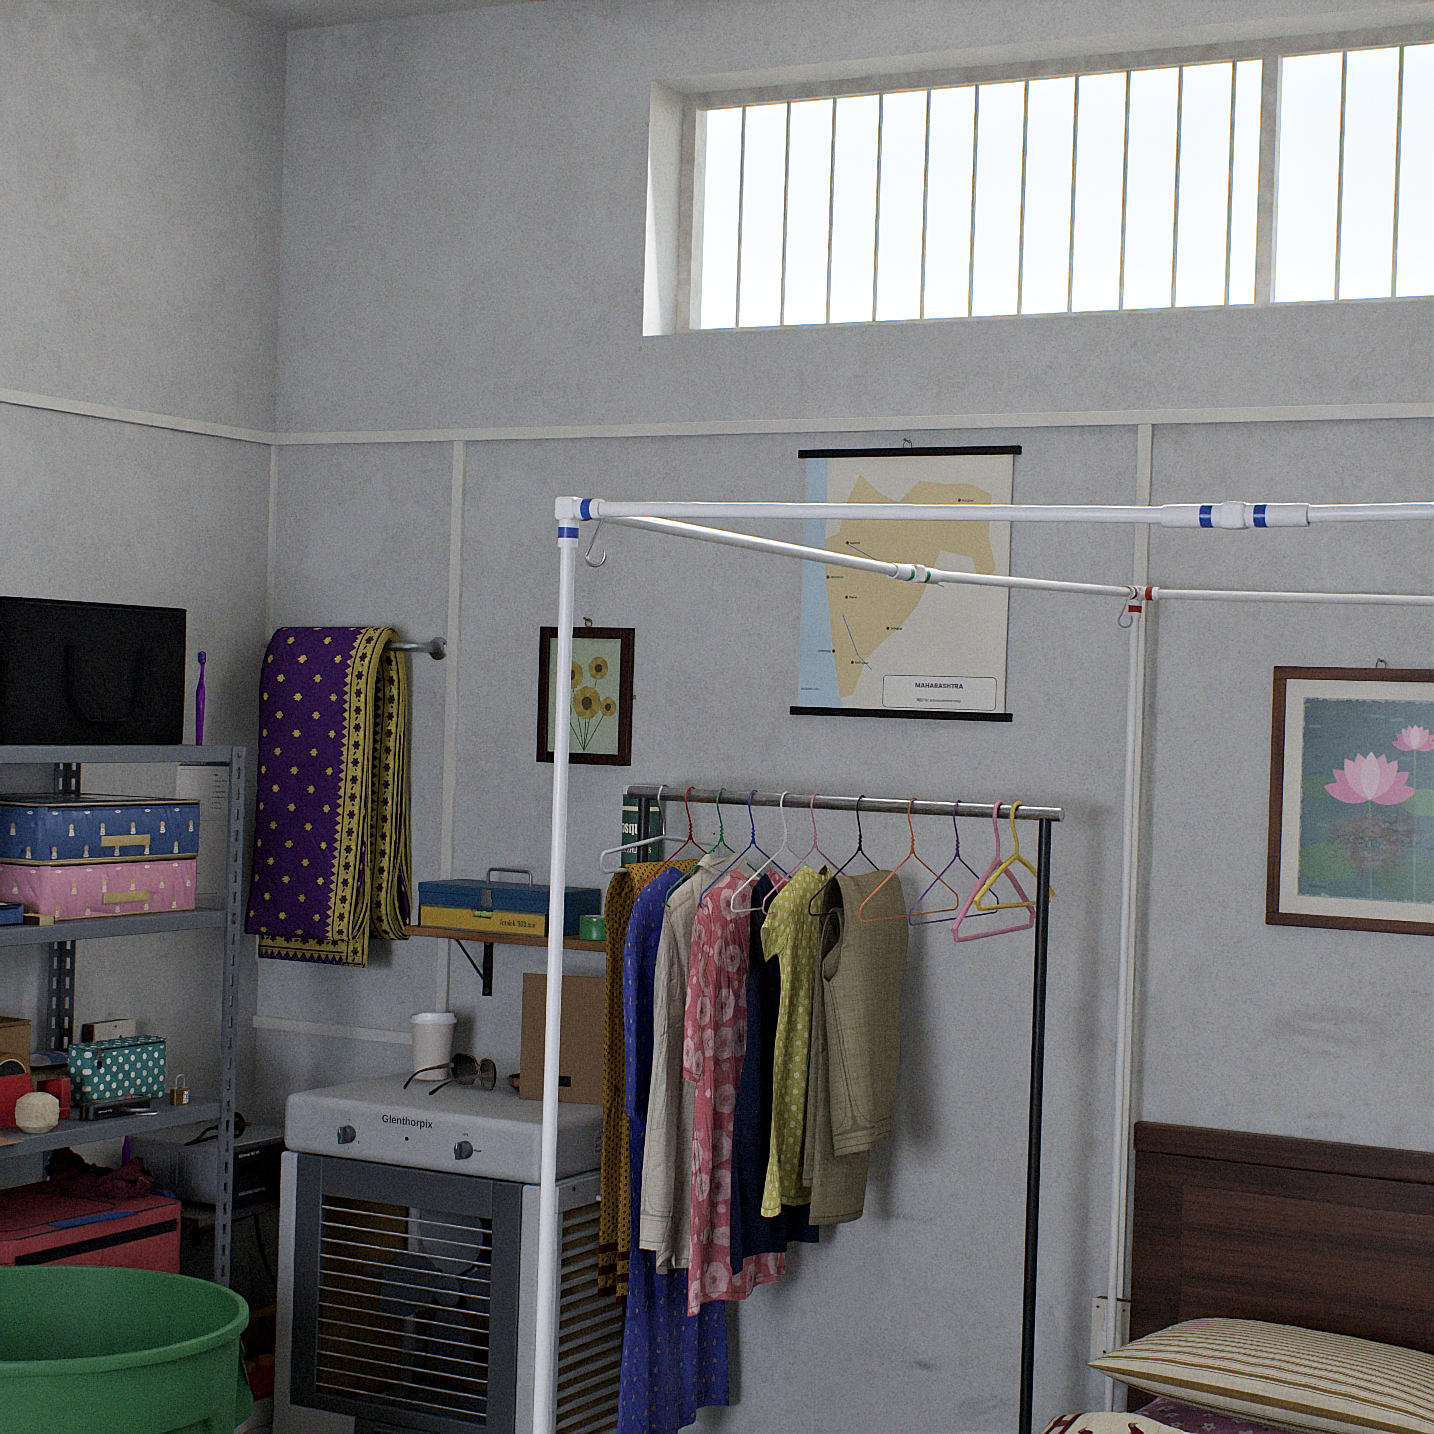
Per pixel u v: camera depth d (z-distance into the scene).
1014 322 4.753
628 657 5.115
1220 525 2.548
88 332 5.058
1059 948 4.701
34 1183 4.898
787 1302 4.959
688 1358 4.809
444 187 5.359
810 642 4.938
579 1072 4.909
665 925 4.574
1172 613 4.605
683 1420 4.811
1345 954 4.453
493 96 5.303
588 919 4.973
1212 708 4.569
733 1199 4.577
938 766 4.818
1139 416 4.625
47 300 4.958
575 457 5.202
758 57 5.011
